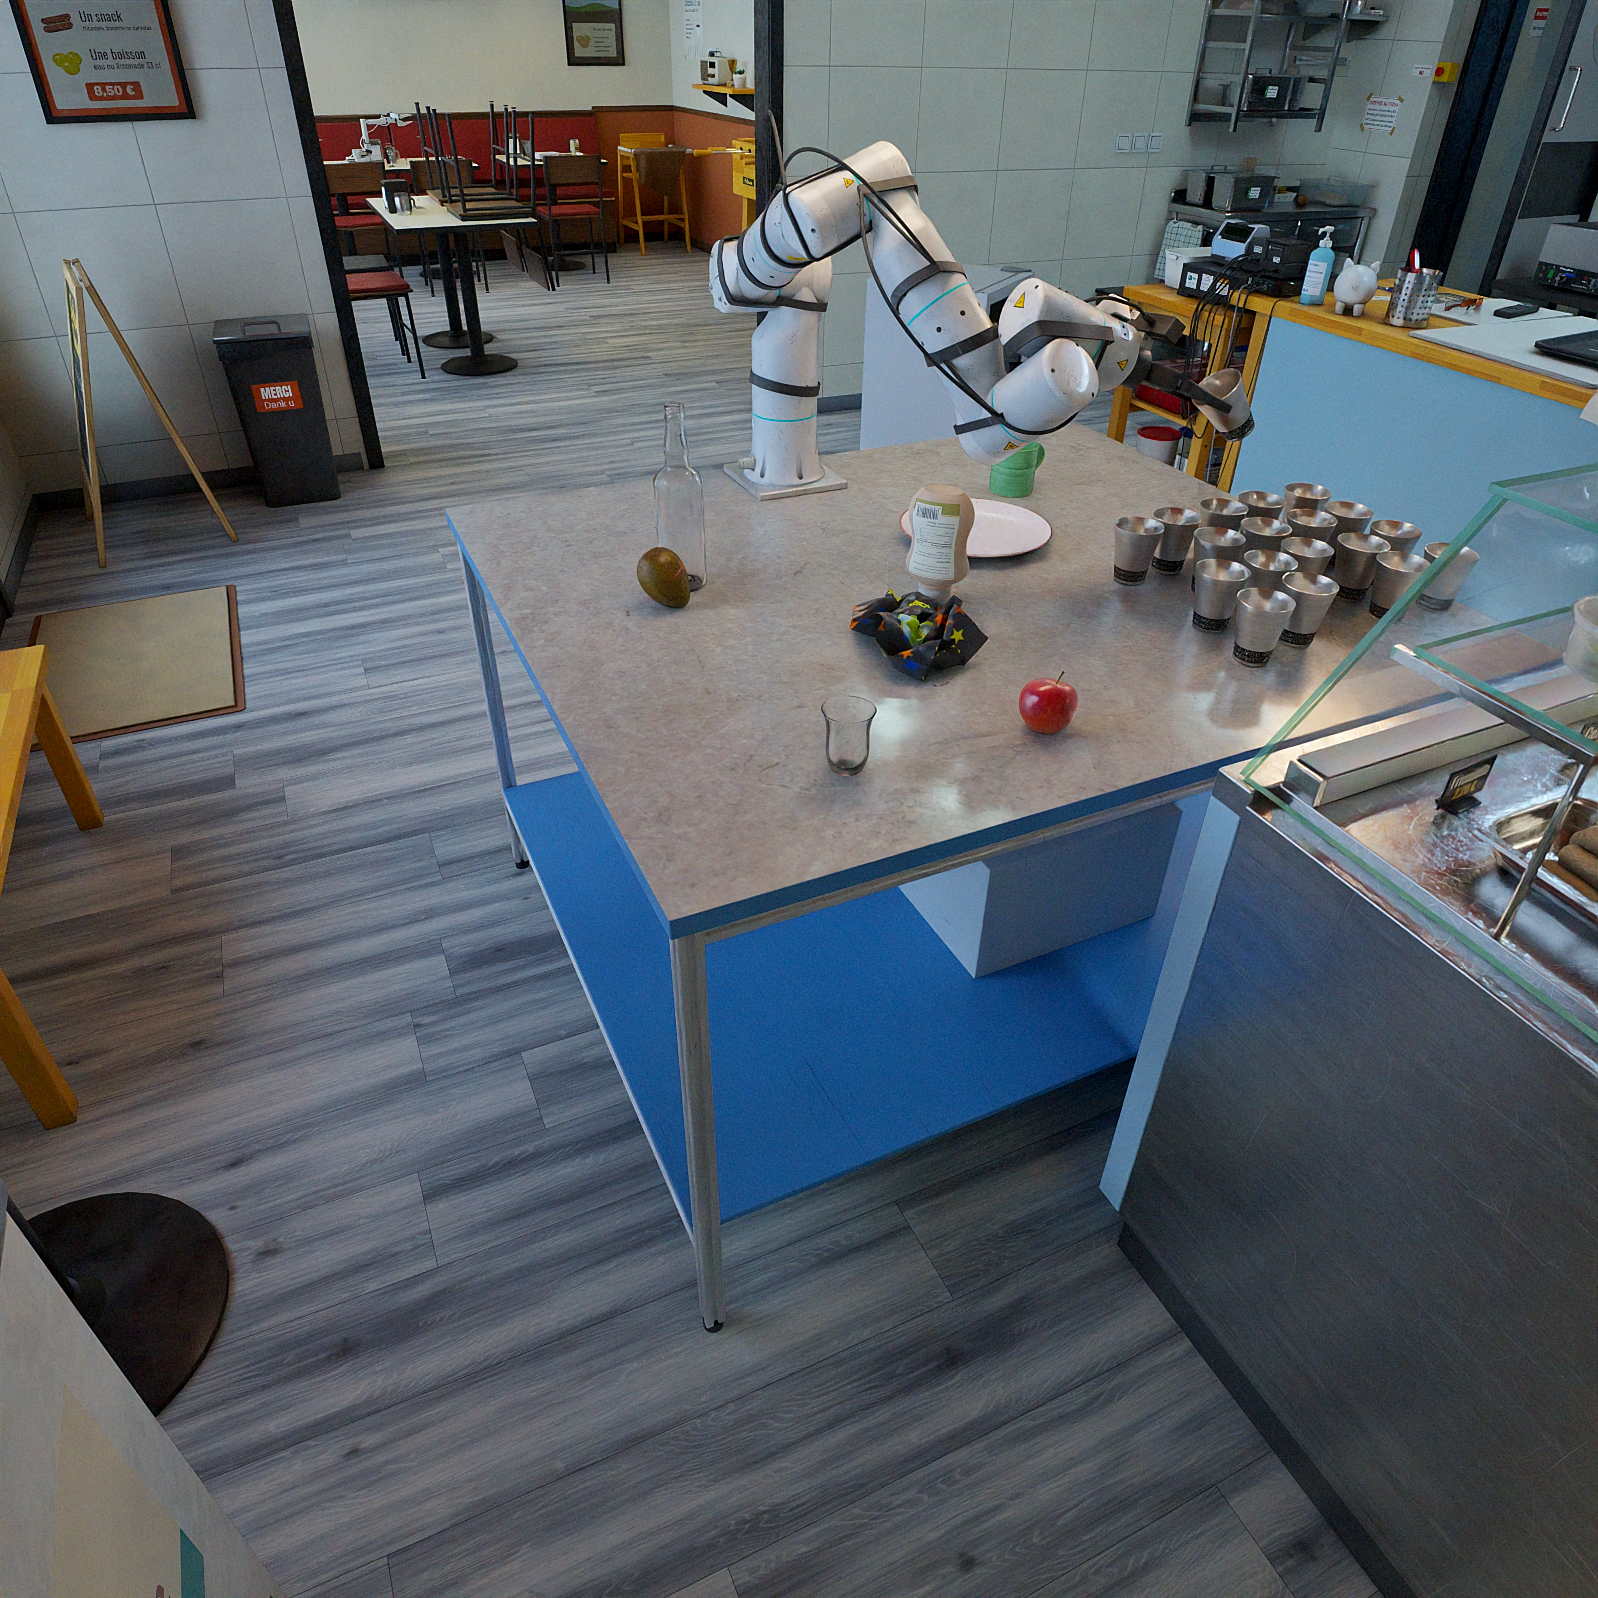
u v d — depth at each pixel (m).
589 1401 1.529
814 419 2.078
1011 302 1.537
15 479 3.941
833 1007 1.847
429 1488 1.431
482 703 3.069
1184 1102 1.458
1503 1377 1.074
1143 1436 1.504
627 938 1.974
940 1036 1.799
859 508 2.050
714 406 5.436
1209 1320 1.521
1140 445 4.286
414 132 8.167
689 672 1.528
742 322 6.954
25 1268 0.815
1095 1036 1.805
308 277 4.150
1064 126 5.118
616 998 1.854
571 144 7.942
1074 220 5.404
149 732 2.916
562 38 8.345
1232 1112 1.370
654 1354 1.586
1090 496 2.129
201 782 2.732
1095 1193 1.821
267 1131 1.887
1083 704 1.478
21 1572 0.683
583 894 2.070
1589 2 4.239
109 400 4.082
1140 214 5.543
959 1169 1.856
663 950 1.951
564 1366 1.569
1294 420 3.567
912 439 4.025
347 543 3.970
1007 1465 1.470
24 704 2.167
